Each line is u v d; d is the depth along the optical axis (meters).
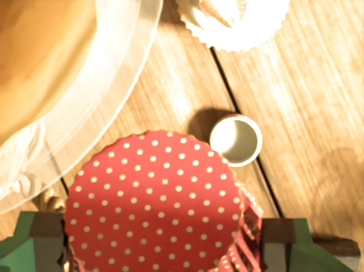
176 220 0.279
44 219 0.285
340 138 0.608
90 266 0.275
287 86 0.605
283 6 0.557
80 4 0.248
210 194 0.282
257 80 0.606
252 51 0.602
